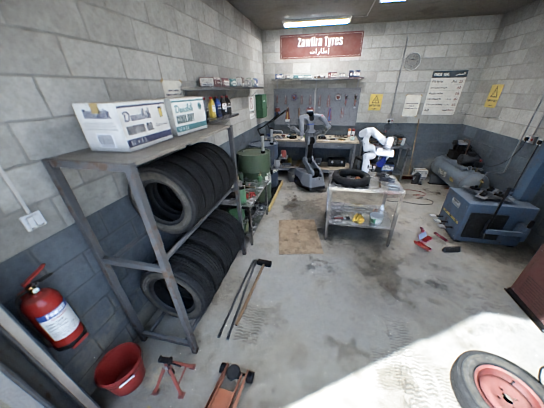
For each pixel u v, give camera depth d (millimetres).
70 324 1216
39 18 1105
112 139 1183
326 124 4164
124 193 1673
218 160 1952
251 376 1579
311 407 1475
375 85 4571
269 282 2427
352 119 4945
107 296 1606
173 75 2087
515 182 3216
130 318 1722
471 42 3963
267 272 2558
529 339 1849
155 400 1519
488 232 2704
